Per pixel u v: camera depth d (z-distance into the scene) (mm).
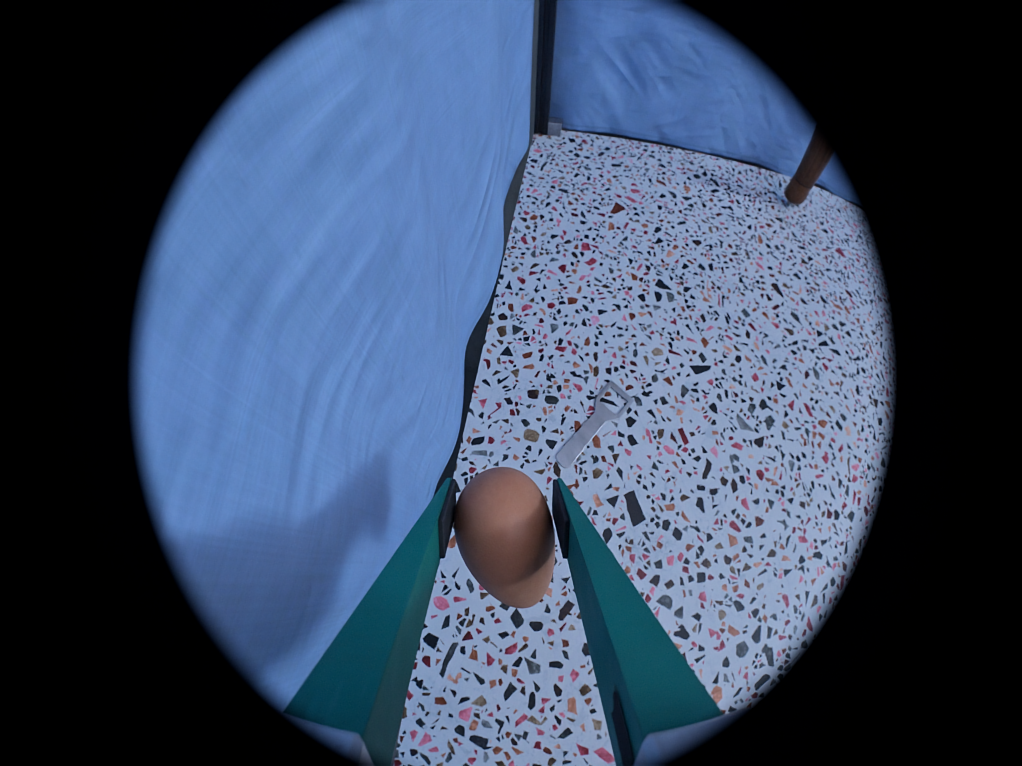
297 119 108
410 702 308
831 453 410
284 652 132
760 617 333
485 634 337
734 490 395
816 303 519
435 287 277
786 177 672
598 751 286
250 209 100
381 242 182
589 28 547
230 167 88
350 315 171
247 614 106
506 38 409
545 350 480
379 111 151
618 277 536
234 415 102
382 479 238
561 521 128
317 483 151
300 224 124
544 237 573
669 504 391
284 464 127
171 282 76
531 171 652
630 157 677
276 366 125
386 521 238
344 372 176
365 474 209
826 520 374
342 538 172
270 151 102
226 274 96
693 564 362
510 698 311
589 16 528
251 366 111
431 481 378
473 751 288
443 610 346
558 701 309
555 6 500
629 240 571
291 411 134
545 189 628
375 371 207
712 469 407
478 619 343
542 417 438
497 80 339
